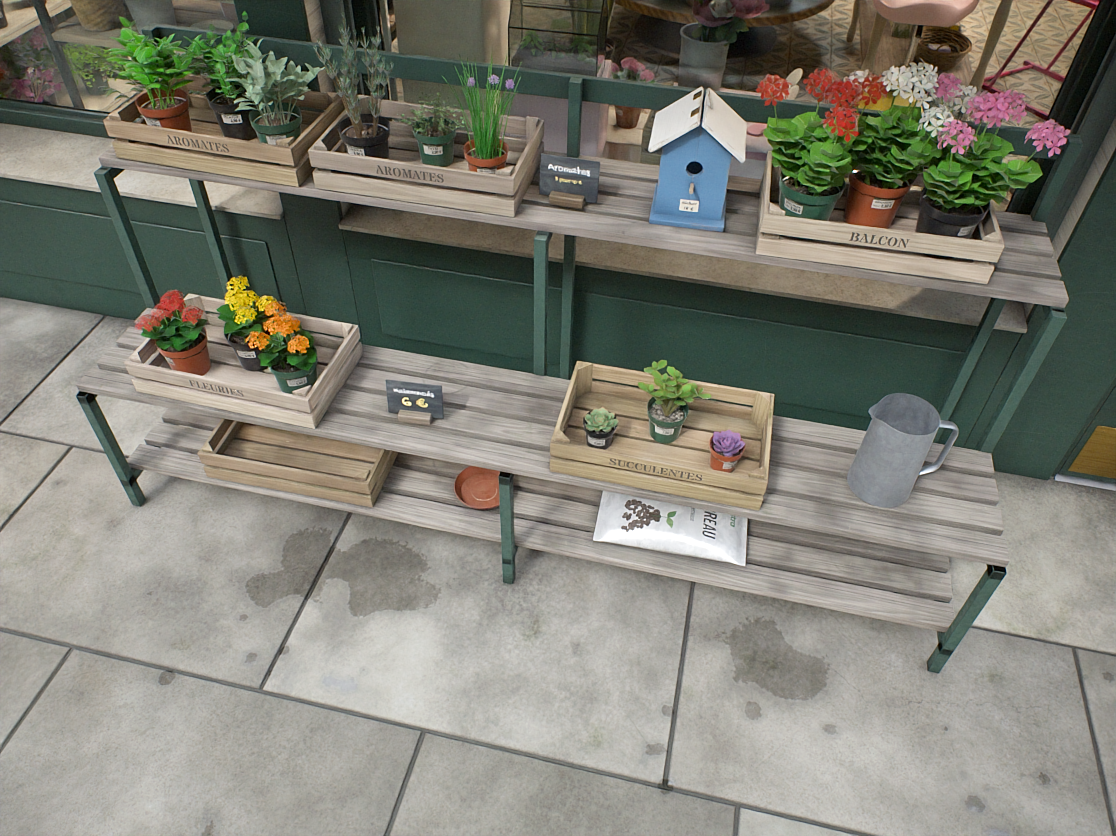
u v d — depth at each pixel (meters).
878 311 2.038
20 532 2.090
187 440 2.152
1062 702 1.838
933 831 1.644
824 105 1.700
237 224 2.300
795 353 2.171
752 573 1.908
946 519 1.672
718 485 1.648
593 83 1.767
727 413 1.842
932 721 1.800
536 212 1.714
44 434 2.319
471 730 1.764
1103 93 1.682
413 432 1.803
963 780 1.714
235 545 2.077
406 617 1.947
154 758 1.709
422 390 1.781
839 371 2.179
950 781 1.712
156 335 1.796
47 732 1.742
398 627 1.929
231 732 1.750
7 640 1.884
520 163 1.679
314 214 2.218
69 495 2.174
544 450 1.797
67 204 2.389
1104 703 1.838
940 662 1.847
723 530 1.929
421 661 1.871
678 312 2.165
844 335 2.100
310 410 1.763
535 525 1.988
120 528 2.105
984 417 2.184
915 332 2.056
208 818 1.631
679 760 1.730
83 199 2.363
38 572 2.010
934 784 1.708
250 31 1.905
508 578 2.000
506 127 1.831
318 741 1.741
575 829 1.632
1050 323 1.558
